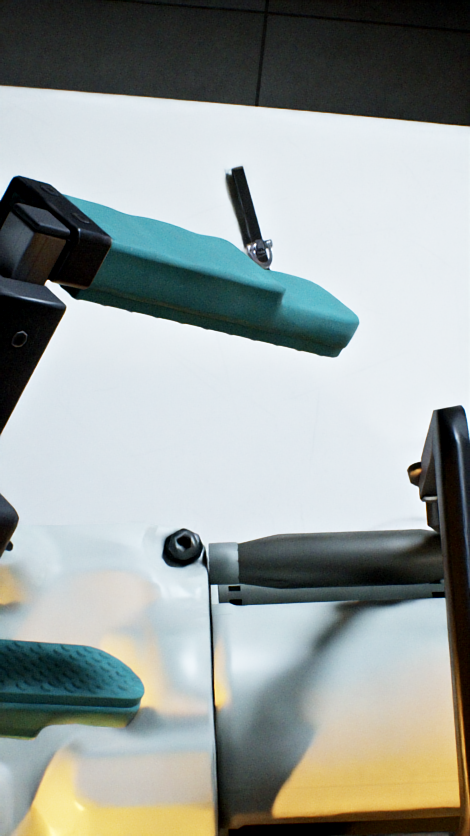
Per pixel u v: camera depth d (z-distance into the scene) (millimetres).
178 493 935
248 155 998
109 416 948
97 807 627
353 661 650
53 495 934
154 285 478
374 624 660
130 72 1995
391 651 652
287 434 946
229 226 984
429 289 973
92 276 463
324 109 1982
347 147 1001
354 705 644
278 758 643
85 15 2019
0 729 533
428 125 1009
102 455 941
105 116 1005
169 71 1996
